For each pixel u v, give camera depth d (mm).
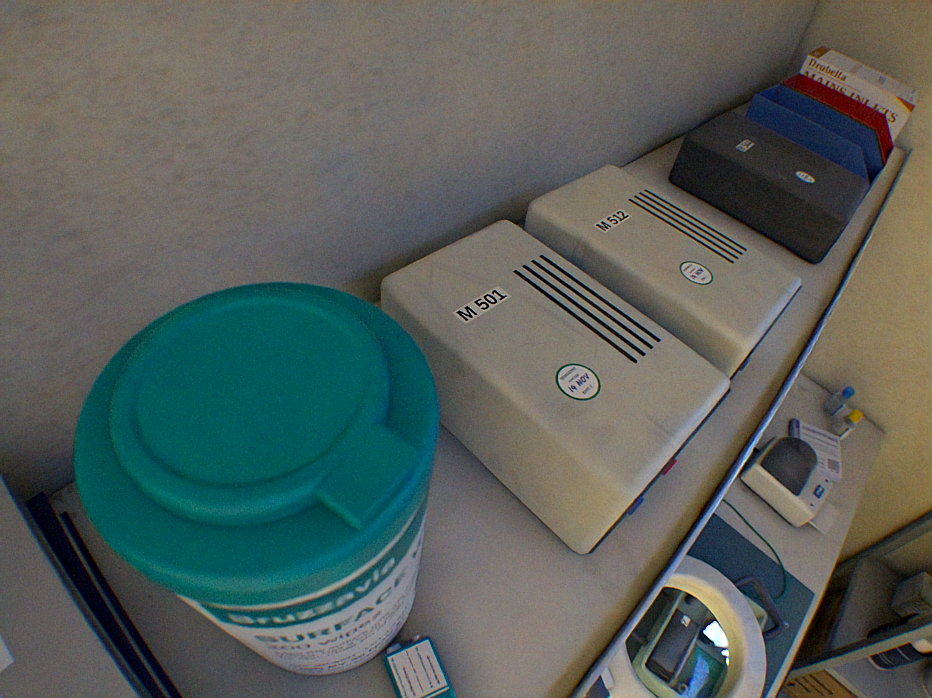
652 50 519
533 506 314
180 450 124
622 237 379
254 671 246
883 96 731
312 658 200
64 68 177
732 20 625
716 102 771
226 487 118
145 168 229
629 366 295
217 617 144
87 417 135
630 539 320
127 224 238
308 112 278
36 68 169
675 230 395
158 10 190
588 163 572
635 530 324
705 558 930
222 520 118
